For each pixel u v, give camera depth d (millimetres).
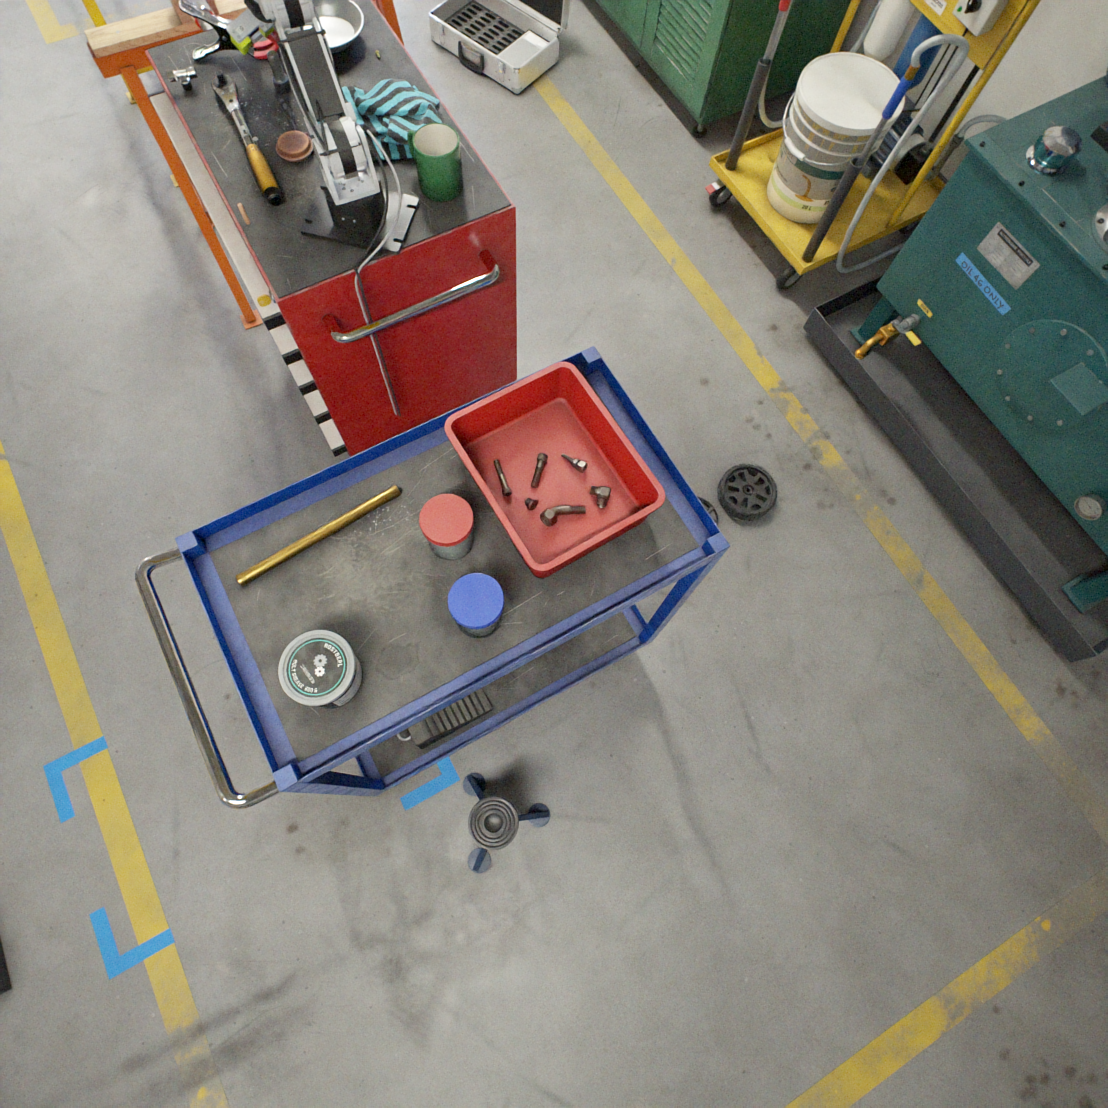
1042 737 1898
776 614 1993
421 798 1796
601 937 1701
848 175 1942
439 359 1517
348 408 1503
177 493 2061
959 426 2185
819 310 2242
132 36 1636
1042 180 1601
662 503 1105
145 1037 1603
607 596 1146
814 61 2033
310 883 1721
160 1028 1610
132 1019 1614
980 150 1627
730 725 1884
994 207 1667
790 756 1861
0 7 2719
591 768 1835
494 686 1753
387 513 1181
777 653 1955
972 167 1671
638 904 1729
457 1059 1607
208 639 1918
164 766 1803
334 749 1051
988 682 1945
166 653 1054
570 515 1186
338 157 1070
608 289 2361
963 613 2012
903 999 1676
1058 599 2000
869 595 2022
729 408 2219
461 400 1706
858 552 2066
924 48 1621
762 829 1797
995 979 1697
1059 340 1662
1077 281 1577
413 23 2774
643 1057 1619
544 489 1201
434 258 1251
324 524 1171
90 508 2036
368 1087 1584
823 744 1874
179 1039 1603
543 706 1886
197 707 1032
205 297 2299
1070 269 1578
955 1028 1660
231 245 1267
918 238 1889
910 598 2023
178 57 1335
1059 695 1940
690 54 2383
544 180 2518
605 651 1792
